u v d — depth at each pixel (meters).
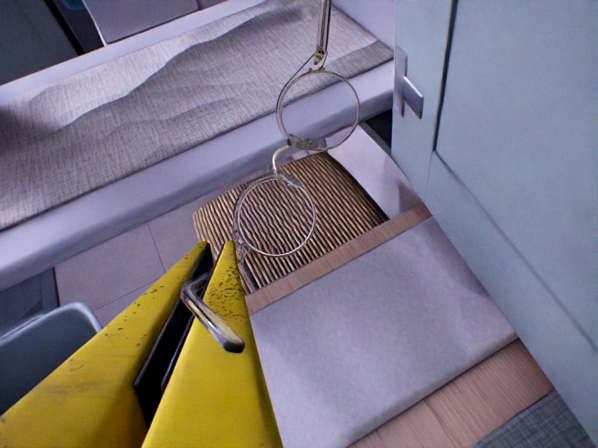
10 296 1.448
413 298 0.359
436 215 0.381
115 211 0.398
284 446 0.303
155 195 0.404
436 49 0.283
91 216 0.398
